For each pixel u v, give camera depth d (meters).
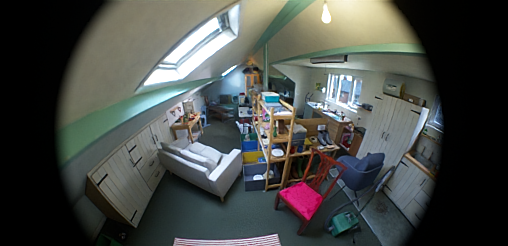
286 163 1.753
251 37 1.693
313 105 4.262
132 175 1.380
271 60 3.837
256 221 1.514
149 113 1.478
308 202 1.260
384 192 1.476
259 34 1.789
